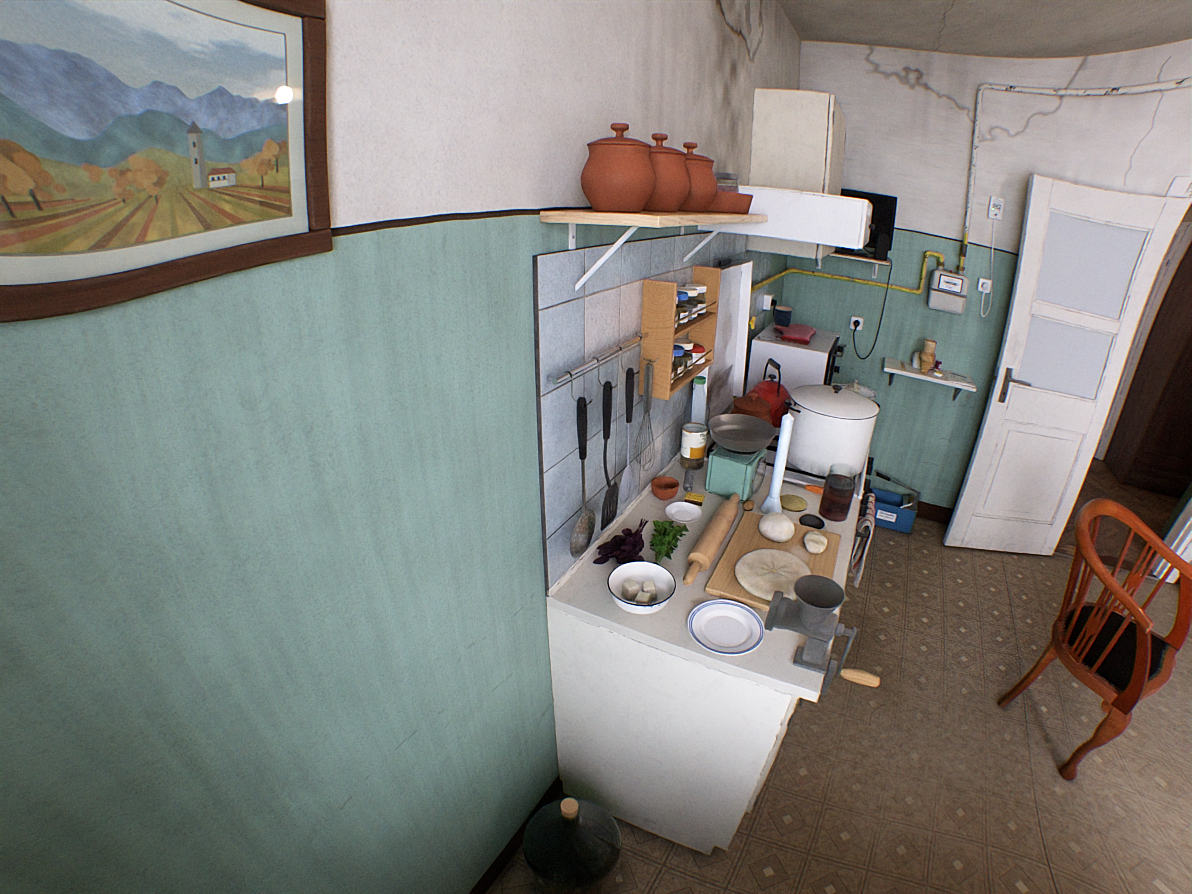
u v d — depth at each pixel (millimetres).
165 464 399
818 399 1573
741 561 1231
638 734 1220
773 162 1783
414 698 814
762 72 1752
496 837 1203
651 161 878
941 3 1491
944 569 2567
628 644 1100
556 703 1323
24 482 291
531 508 1026
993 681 1859
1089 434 2258
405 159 565
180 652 432
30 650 309
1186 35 1565
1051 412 2277
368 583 680
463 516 842
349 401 593
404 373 662
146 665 395
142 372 361
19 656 304
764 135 1754
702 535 1295
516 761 1213
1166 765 1408
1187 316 2856
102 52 273
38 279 273
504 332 828
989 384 2543
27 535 297
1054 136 1883
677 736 1157
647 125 1068
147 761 399
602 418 1189
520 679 1140
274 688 554
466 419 796
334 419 579
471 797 1047
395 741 785
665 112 1128
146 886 412
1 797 313
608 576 1226
